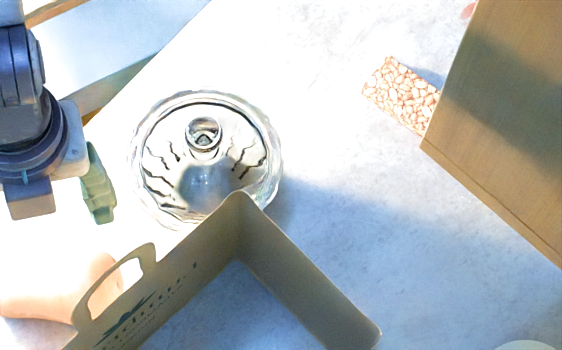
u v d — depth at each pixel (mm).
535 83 730
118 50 2004
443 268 1303
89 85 1989
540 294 1300
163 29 2015
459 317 1291
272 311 1286
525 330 1290
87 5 2022
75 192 1311
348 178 1325
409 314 1290
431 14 1375
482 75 770
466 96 807
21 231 1299
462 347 1283
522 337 1288
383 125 1341
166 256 1086
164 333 1277
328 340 1243
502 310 1294
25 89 887
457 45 1367
